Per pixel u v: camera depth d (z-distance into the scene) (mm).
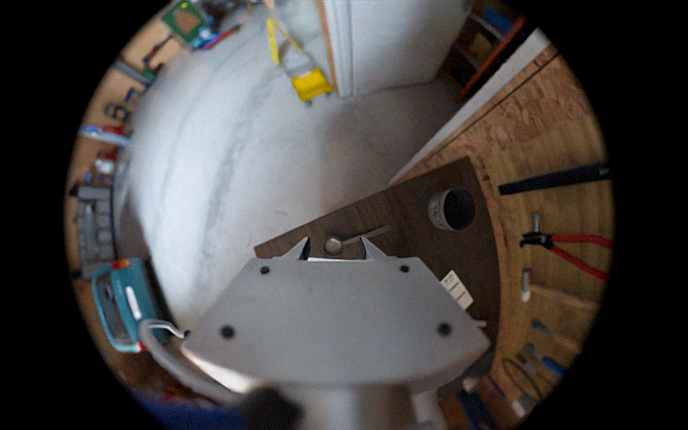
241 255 1313
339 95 1186
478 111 209
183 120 1423
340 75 918
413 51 696
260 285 72
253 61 1300
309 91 1145
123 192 1805
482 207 308
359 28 486
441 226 292
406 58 776
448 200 293
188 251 1400
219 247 1340
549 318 95
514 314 223
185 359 1607
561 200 88
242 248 1310
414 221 327
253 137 1288
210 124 1351
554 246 101
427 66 867
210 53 1420
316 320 54
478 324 292
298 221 1255
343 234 341
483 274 309
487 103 175
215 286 1362
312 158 1237
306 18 1225
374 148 1192
